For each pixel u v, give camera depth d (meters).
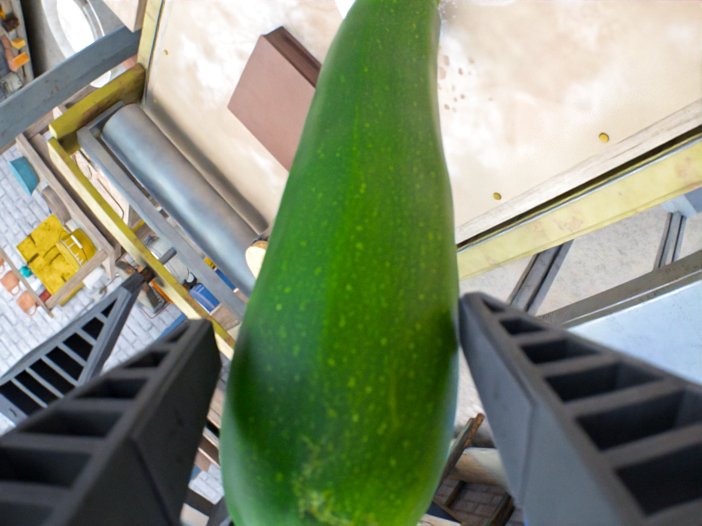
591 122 0.376
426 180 0.116
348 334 0.089
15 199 3.919
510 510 2.637
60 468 0.055
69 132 0.726
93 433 0.066
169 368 0.078
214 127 0.754
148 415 0.065
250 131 0.640
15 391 0.171
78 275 2.088
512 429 0.067
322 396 0.083
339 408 0.083
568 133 0.398
